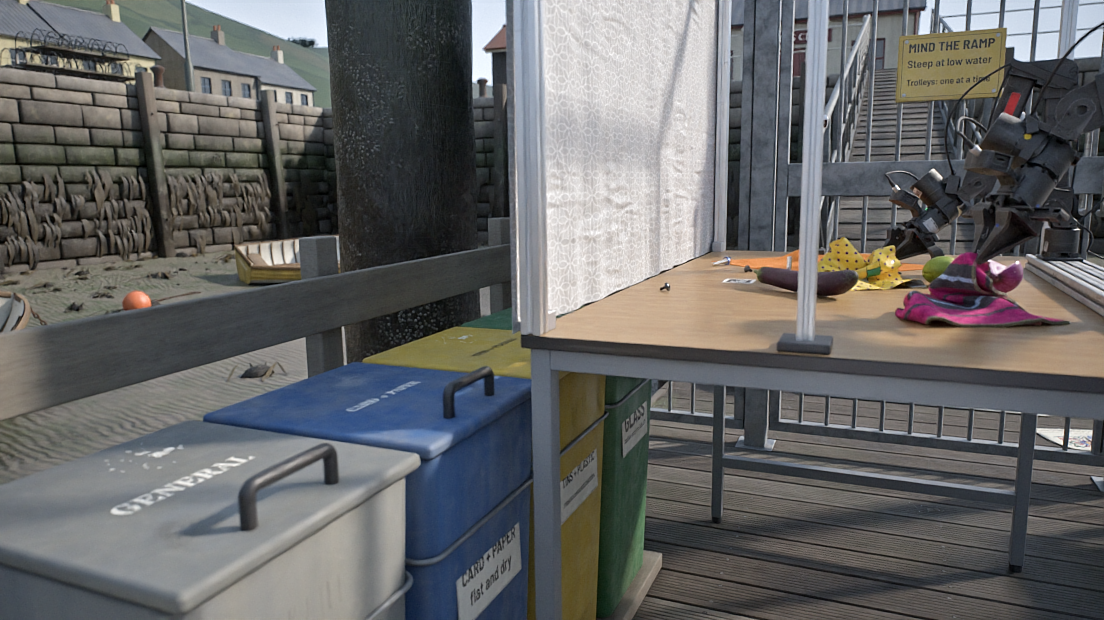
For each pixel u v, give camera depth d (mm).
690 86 1902
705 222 2131
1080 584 1952
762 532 2267
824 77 862
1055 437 3036
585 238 1274
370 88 2053
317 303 1359
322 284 1368
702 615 1840
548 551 1080
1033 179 1063
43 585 678
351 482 829
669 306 1248
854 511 2401
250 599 685
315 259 1380
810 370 888
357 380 1263
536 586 1097
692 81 1914
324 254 1396
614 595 1776
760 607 1871
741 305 1247
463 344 1535
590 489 1533
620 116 1398
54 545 692
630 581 1898
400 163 2083
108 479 848
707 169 2132
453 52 2107
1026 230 1064
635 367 984
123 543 694
